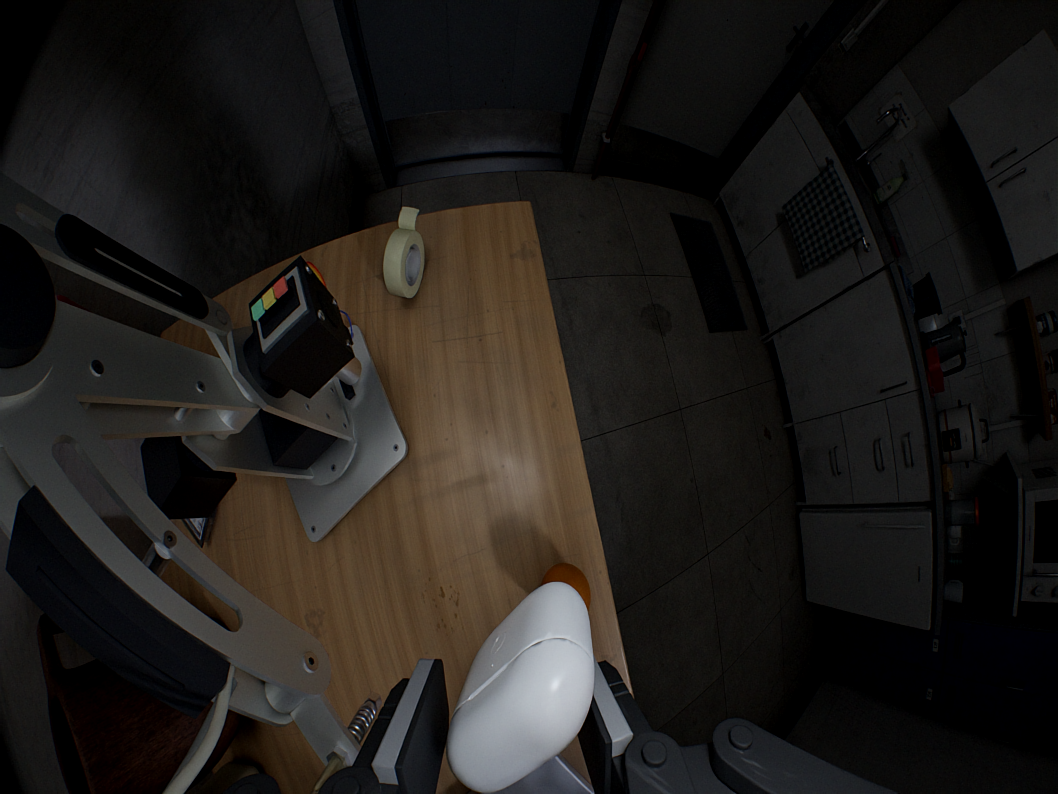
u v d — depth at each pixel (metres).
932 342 0.676
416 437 0.224
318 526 0.174
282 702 0.053
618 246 1.223
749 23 0.607
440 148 0.932
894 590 0.798
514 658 0.057
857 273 0.837
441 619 0.210
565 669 0.050
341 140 0.597
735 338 1.419
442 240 0.252
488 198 1.039
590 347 1.098
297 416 0.114
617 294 1.178
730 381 1.352
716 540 1.190
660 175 1.433
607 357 1.117
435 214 0.252
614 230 1.232
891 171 0.725
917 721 0.603
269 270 0.178
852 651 1.104
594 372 1.089
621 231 1.245
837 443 1.123
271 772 0.112
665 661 1.031
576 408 1.045
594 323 1.119
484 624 0.222
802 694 1.299
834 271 0.946
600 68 0.748
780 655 1.281
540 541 0.249
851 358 0.976
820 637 1.386
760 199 1.222
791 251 1.144
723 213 1.559
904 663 0.762
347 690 0.168
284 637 0.061
